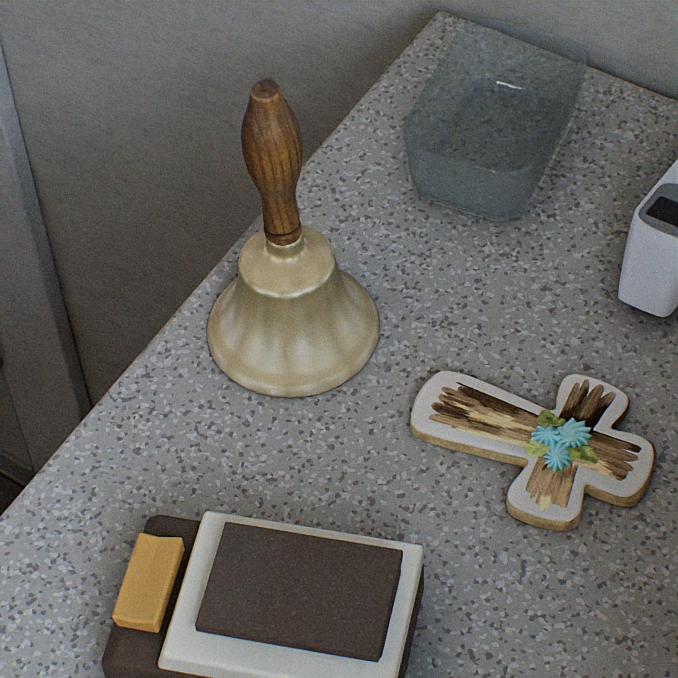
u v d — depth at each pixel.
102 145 1.324
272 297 0.799
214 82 1.189
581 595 0.753
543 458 0.788
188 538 0.740
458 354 0.837
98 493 0.797
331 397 0.825
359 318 0.836
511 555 0.767
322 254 0.806
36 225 1.447
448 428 0.801
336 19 1.073
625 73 0.969
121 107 1.273
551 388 0.822
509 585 0.758
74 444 0.815
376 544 0.720
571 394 0.809
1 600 0.764
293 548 0.708
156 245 1.384
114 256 1.434
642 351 0.833
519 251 0.875
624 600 0.750
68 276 1.503
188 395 0.829
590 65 0.980
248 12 1.115
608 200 0.894
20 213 1.430
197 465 0.804
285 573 0.701
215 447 0.810
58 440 1.713
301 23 1.094
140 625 0.708
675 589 0.752
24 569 0.773
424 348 0.840
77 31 1.236
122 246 1.415
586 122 0.929
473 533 0.775
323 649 0.680
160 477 0.801
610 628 0.742
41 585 0.768
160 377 0.837
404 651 0.705
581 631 0.742
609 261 0.869
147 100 1.249
